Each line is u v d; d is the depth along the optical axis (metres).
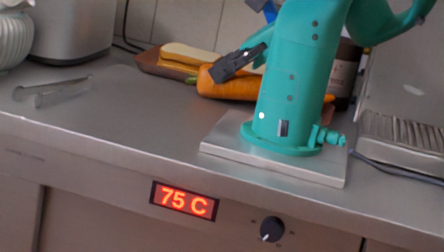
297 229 0.944
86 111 1.026
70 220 1.061
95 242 1.061
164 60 1.330
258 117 1.008
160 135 0.993
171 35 1.553
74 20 1.206
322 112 1.270
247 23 1.508
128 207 0.994
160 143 0.961
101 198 1.000
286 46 0.958
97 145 0.929
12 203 1.044
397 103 1.223
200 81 1.206
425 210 0.927
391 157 1.067
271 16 1.168
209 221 0.971
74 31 1.215
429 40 1.185
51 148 0.998
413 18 0.997
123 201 0.993
